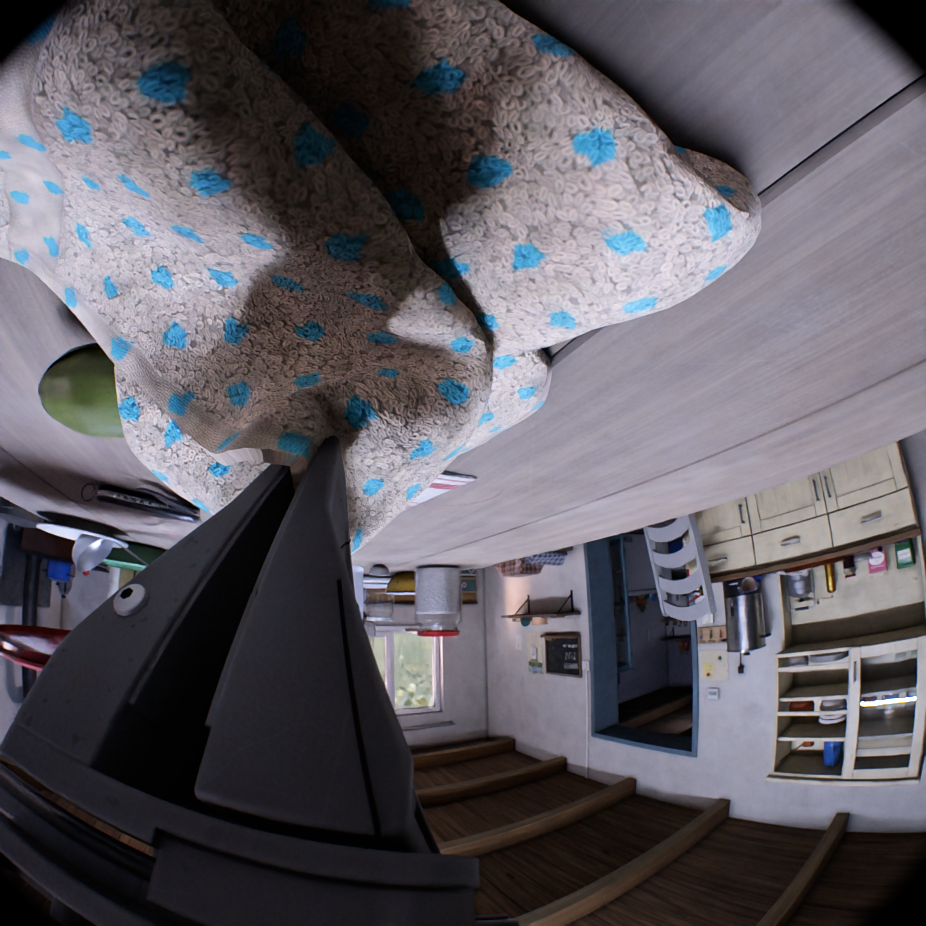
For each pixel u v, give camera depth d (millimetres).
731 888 951
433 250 78
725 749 1832
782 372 149
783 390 164
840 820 948
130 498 302
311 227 57
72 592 2690
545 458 251
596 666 3030
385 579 1005
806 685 1508
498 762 3350
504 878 1473
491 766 3253
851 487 1235
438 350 100
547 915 1022
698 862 1261
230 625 56
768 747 1586
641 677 5445
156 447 101
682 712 4120
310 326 94
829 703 1235
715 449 240
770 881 874
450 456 124
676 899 1019
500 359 128
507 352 110
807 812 1186
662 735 2472
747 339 130
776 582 1848
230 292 84
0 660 1460
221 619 54
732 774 1721
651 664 5611
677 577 5975
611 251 66
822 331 117
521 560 3535
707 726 2002
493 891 1356
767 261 92
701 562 1646
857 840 797
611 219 60
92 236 63
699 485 320
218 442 91
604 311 82
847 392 159
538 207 62
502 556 694
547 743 3294
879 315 100
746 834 1350
